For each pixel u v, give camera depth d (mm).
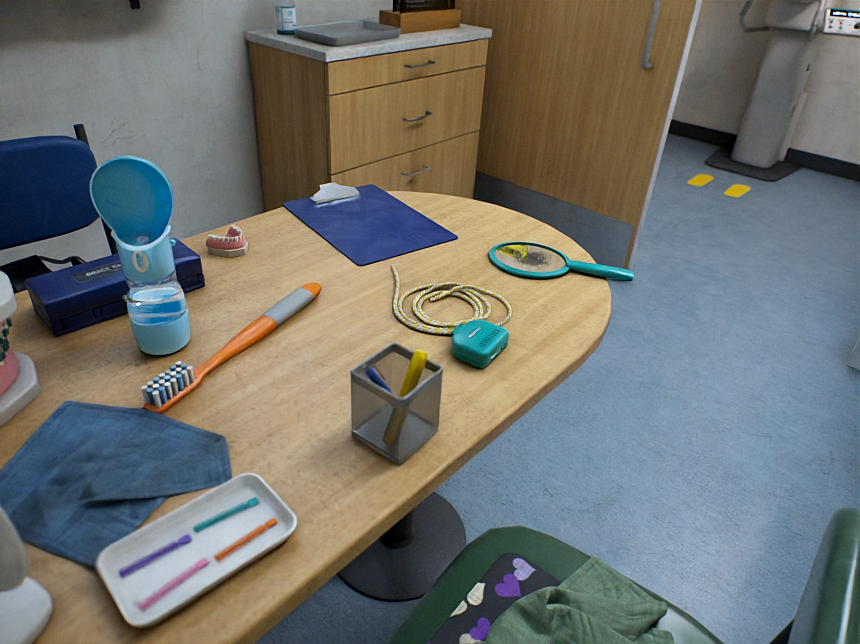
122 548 605
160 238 793
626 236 2580
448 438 767
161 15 1944
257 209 2514
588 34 2370
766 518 1646
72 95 1846
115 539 617
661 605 854
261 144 2372
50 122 1831
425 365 739
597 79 2412
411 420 708
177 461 709
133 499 660
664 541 1567
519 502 1645
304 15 2323
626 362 2192
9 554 468
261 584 590
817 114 3959
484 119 2832
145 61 1963
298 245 1172
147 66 1974
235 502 665
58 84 1807
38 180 1415
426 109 2397
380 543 1497
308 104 2102
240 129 2312
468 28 2482
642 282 2685
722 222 3278
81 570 592
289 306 959
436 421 762
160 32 1962
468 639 819
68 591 574
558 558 932
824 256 3002
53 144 1397
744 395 2074
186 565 599
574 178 2641
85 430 741
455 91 2483
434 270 1120
